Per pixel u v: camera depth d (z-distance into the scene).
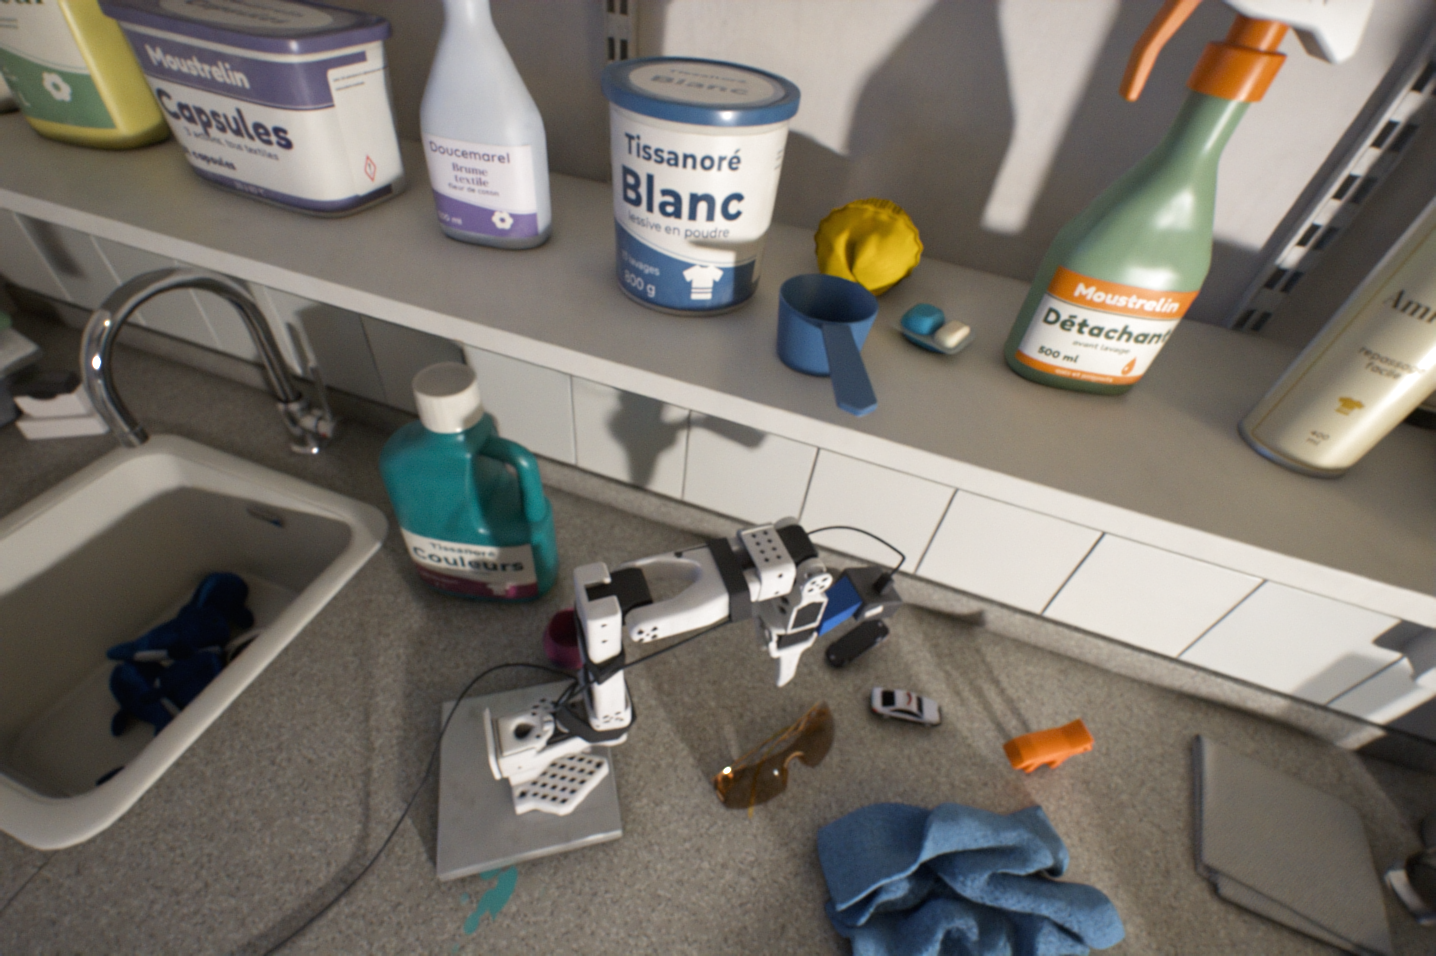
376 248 0.452
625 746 0.641
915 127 0.479
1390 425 0.334
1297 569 0.315
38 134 0.543
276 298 0.838
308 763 0.600
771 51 0.478
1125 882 0.592
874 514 0.731
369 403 0.910
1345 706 0.683
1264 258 0.459
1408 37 0.366
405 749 0.618
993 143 0.469
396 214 0.494
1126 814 0.637
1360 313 0.320
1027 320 0.389
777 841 0.590
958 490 0.671
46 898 0.508
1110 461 0.353
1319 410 0.341
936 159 0.488
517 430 0.846
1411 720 0.666
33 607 0.786
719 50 0.489
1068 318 0.368
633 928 0.532
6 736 0.785
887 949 0.513
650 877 0.560
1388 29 0.367
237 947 0.499
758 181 0.371
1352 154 0.401
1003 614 0.755
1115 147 0.446
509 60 0.403
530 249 0.471
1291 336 0.484
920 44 0.445
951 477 0.349
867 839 0.553
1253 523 0.327
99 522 0.832
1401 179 0.408
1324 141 0.408
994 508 0.670
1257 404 0.378
